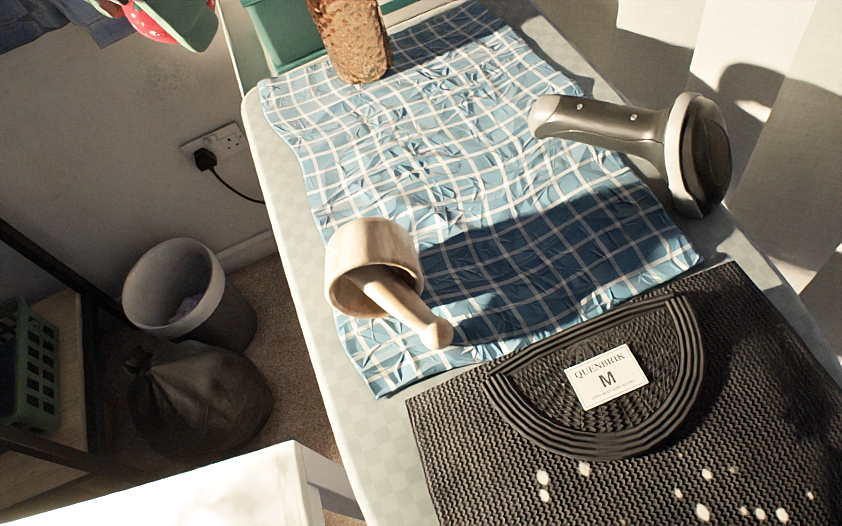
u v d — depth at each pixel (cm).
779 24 44.7
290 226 54.8
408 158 55.9
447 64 62.3
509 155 53.7
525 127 55.0
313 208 55.1
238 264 163.2
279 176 58.7
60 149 113.1
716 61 53.3
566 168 51.2
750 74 50.6
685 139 39.7
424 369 44.1
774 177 50.1
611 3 68.1
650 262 44.8
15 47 88.2
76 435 117.3
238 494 47.3
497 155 54.0
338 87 64.0
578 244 47.1
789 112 43.5
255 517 46.0
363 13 55.7
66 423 119.4
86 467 111.1
